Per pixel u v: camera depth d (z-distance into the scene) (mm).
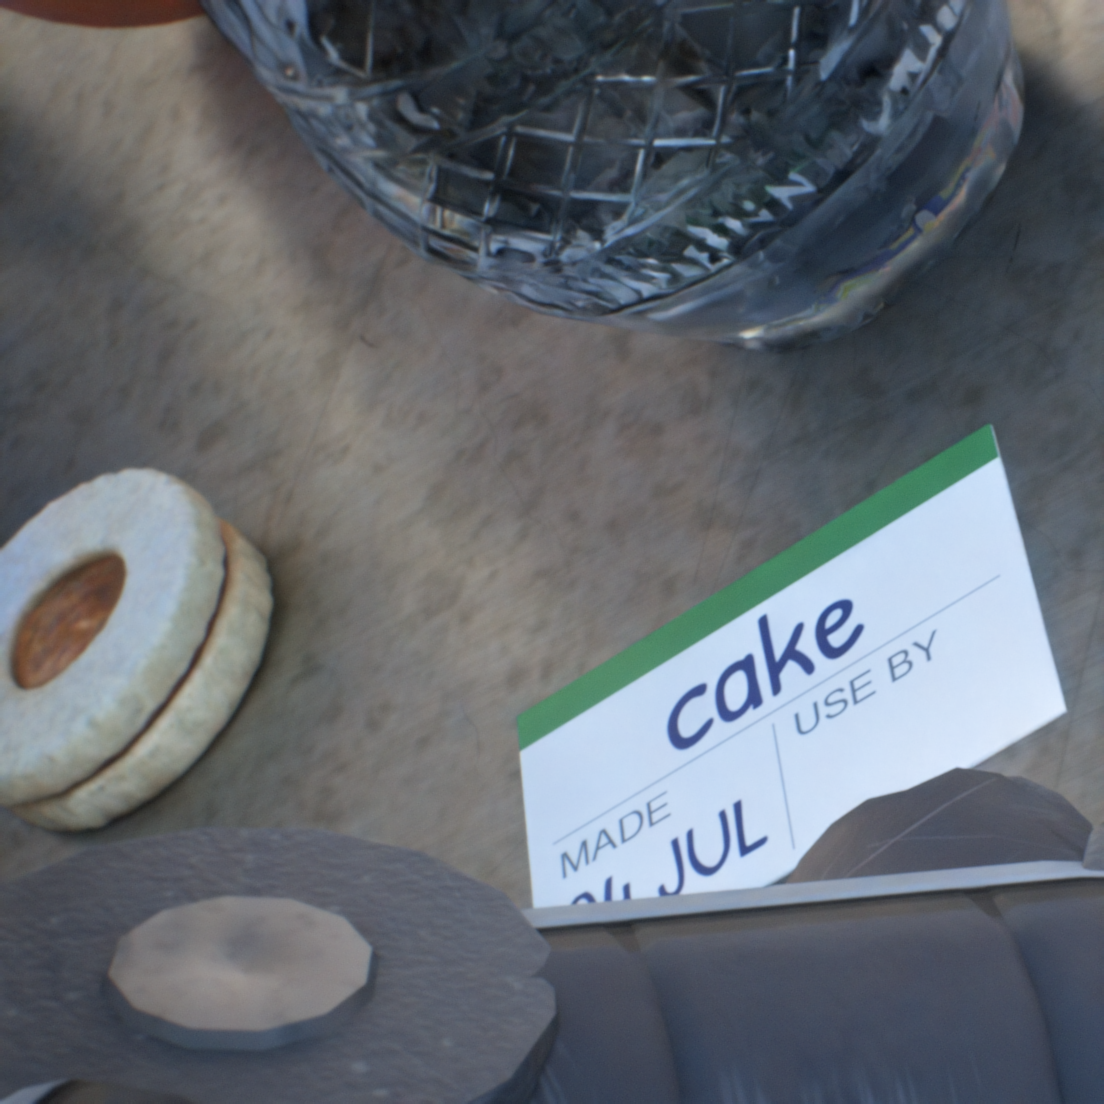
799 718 342
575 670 371
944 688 331
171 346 470
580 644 373
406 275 442
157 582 403
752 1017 88
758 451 373
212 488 441
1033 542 336
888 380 366
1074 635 325
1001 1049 89
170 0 484
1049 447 343
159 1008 83
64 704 400
